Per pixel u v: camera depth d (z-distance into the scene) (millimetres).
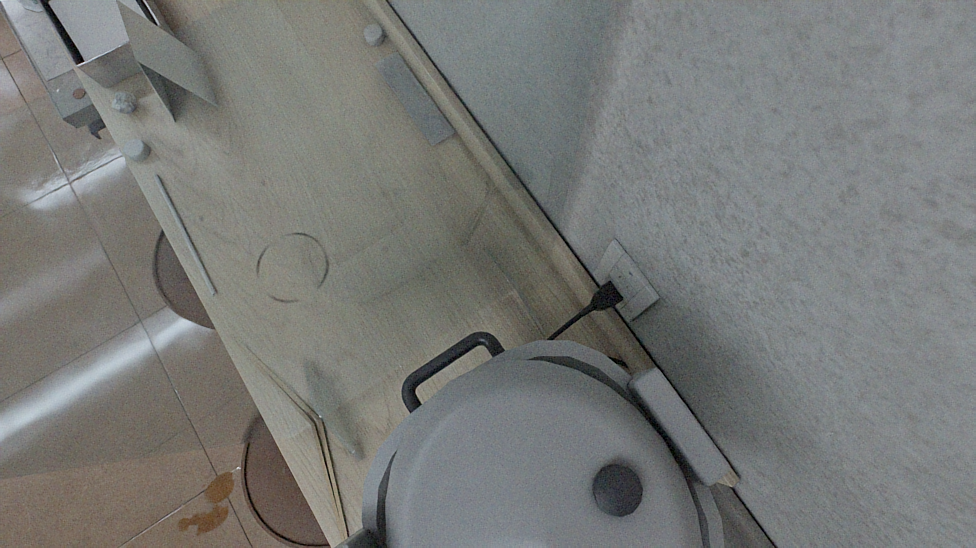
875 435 293
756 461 487
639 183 370
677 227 358
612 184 412
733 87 233
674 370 548
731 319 366
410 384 399
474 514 282
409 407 395
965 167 166
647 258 437
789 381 344
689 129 280
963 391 220
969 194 170
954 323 204
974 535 271
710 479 314
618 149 368
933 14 150
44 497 1519
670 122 292
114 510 1506
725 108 246
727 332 383
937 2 148
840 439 329
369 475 339
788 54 198
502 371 324
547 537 275
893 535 343
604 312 599
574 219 551
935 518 291
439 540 281
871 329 246
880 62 170
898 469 294
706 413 536
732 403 456
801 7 183
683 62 253
